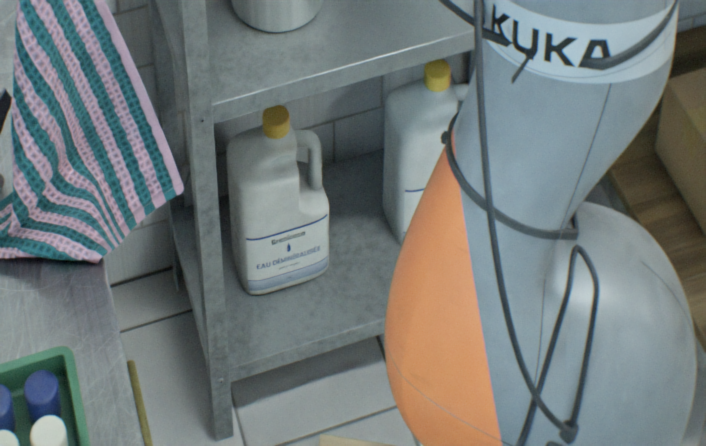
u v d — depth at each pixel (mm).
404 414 994
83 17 1288
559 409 923
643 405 927
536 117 864
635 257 944
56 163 1332
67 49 1293
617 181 2291
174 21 2051
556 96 853
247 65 1976
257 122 2452
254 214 2223
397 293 979
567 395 920
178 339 2473
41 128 1290
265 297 2330
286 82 1948
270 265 2294
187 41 1851
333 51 1984
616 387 919
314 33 2012
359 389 2377
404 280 969
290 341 2266
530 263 903
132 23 2258
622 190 2277
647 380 923
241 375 2256
